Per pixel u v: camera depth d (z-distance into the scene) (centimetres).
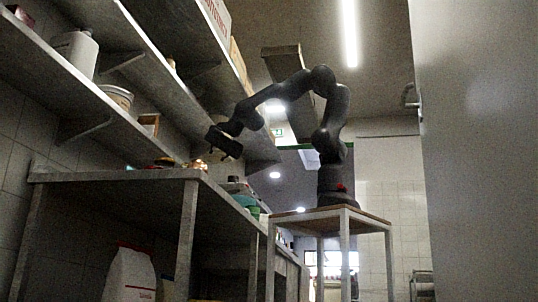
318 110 627.4
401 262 559.7
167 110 296.0
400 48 480.1
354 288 1026.1
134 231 261.3
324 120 203.6
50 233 192.0
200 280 360.3
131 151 237.7
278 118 657.2
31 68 160.7
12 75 166.0
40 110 189.1
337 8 423.3
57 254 195.8
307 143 634.2
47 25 195.5
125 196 192.6
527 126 56.5
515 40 59.7
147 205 206.6
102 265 228.6
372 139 627.2
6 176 169.7
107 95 205.1
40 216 176.3
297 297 392.3
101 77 234.6
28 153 181.3
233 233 264.7
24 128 179.8
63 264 199.4
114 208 215.0
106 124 197.0
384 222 189.4
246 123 216.5
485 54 72.7
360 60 504.8
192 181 165.1
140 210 216.9
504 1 63.3
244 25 453.3
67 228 203.0
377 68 519.1
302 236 1581.4
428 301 487.3
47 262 189.5
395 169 605.0
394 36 460.6
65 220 201.9
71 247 205.2
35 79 168.2
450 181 100.5
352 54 478.8
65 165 203.5
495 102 68.4
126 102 210.9
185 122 313.0
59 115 198.0
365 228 199.4
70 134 196.9
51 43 183.9
